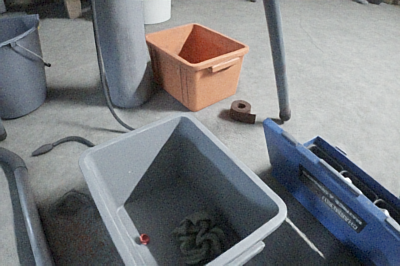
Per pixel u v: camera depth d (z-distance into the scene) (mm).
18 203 551
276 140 469
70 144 708
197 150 538
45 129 752
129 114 817
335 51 1269
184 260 478
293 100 904
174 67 785
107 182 505
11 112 754
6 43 609
